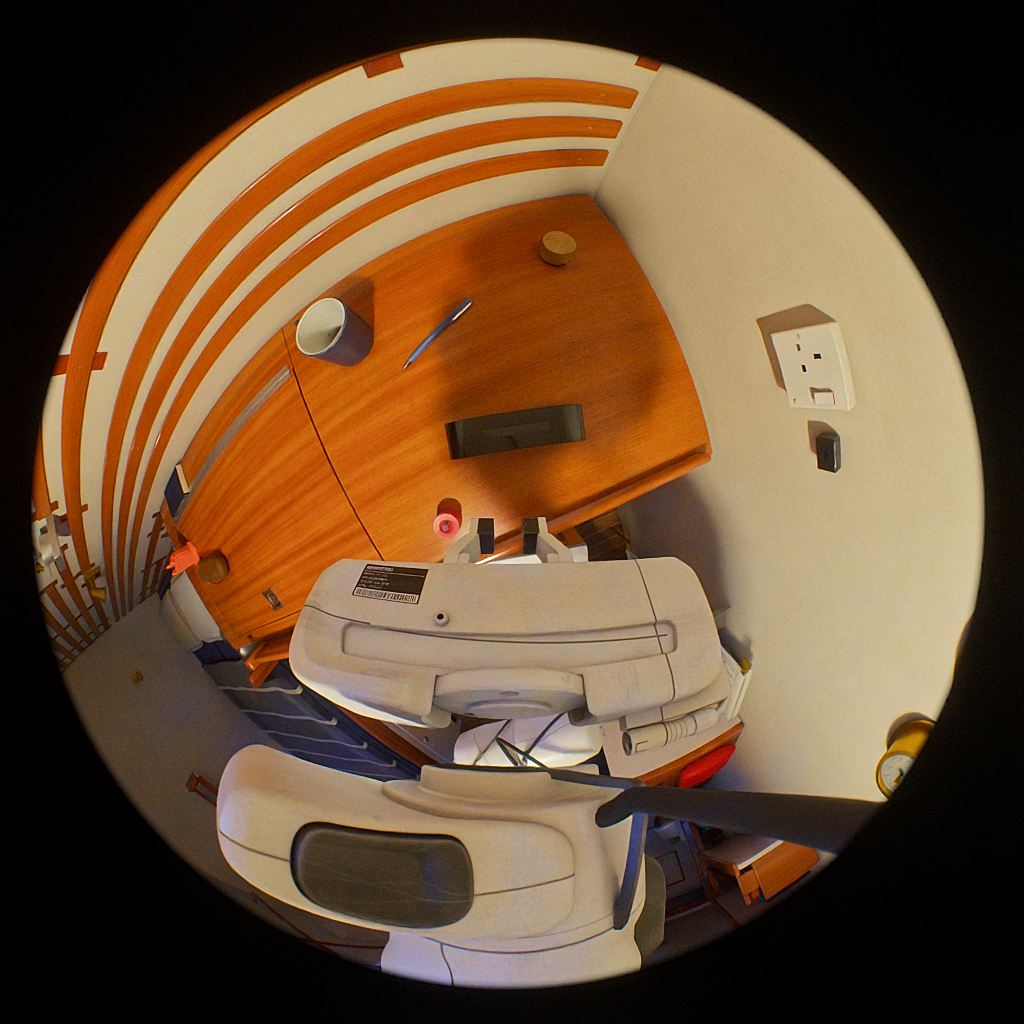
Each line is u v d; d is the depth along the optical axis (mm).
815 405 141
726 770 527
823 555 198
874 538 105
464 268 292
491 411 360
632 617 102
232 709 879
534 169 169
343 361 295
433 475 383
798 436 202
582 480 391
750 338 207
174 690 508
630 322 321
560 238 251
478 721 1650
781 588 302
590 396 356
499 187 206
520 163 154
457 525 375
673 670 80
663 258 251
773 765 253
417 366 336
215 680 803
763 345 193
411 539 410
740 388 273
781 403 210
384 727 992
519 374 346
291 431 350
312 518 395
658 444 377
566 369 344
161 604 611
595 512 375
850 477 134
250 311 202
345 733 816
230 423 332
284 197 76
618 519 1211
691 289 248
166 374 142
